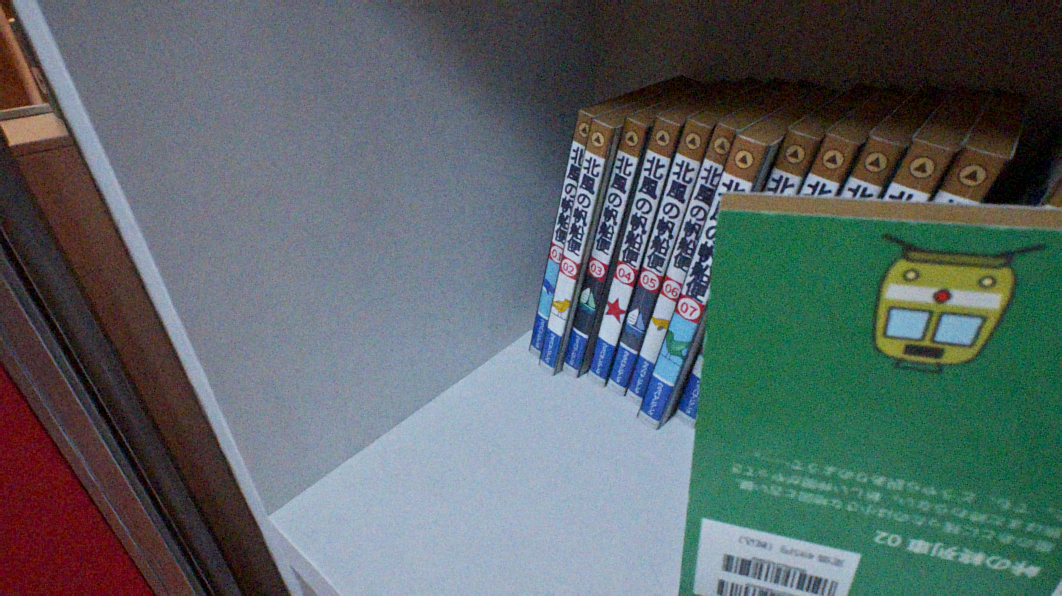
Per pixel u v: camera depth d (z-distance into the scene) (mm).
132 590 262
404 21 266
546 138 371
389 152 279
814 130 222
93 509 239
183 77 203
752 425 178
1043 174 206
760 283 154
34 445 217
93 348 279
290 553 280
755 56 321
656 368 297
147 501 279
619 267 302
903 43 275
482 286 362
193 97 207
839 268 145
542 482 290
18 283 218
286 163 241
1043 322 136
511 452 310
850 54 291
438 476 298
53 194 383
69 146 384
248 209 234
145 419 305
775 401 171
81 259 405
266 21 219
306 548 265
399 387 329
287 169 242
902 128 214
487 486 290
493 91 322
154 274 216
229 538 561
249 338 250
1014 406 148
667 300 288
